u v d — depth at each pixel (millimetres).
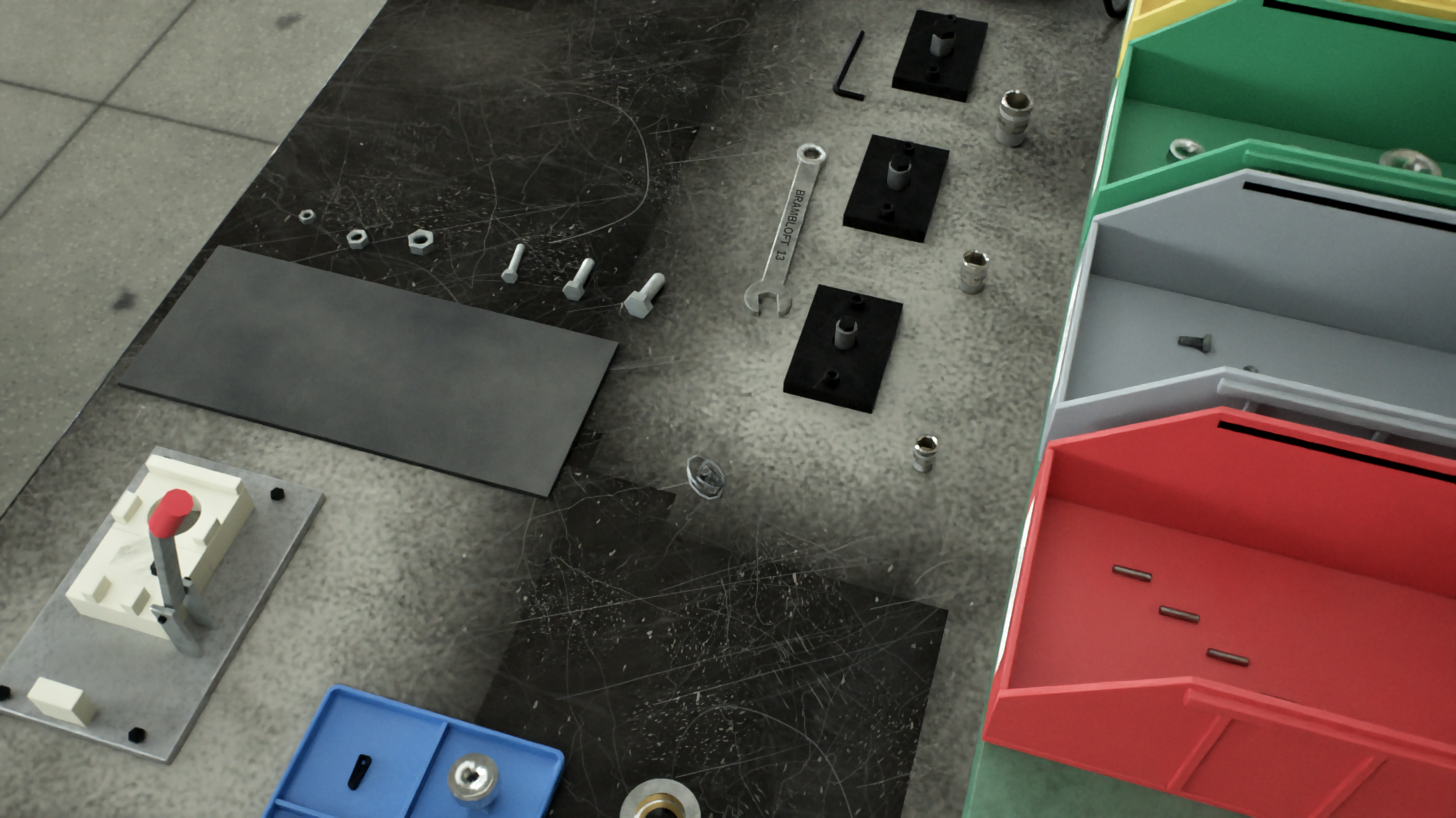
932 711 752
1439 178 516
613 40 1102
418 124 1038
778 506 832
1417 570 480
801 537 819
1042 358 906
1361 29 587
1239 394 459
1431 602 485
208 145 2259
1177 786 435
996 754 453
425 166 1010
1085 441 478
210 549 779
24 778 721
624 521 824
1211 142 631
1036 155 1026
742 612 787
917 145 1013
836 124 1044
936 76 1058
